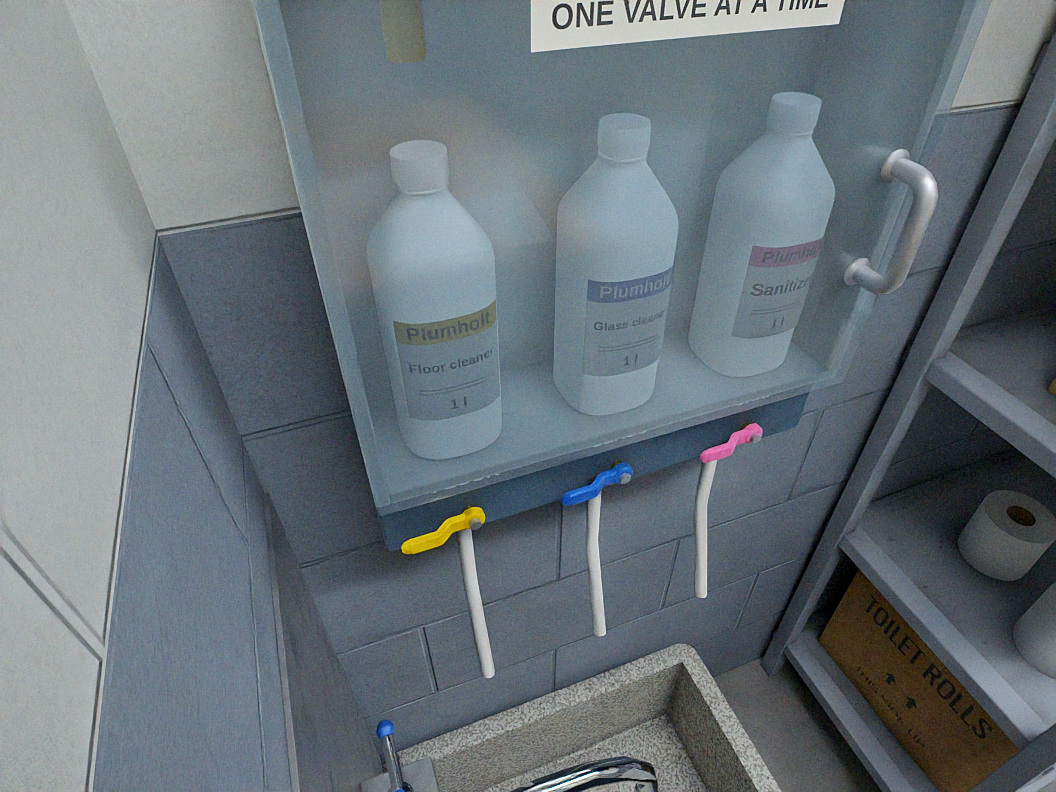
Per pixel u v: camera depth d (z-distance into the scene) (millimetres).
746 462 925
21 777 155
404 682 959
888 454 973
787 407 677
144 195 434
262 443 597
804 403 684
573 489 629
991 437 1191
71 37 354
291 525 675
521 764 1219
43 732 169
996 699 883
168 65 394
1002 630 961
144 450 311
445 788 1158
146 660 249
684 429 635
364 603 804
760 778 1037
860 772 1284
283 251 493
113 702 213
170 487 337
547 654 1071
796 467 988
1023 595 1006
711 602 1182
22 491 190
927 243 770
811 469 1009
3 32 258
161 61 391
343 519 698
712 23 356
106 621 223
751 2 356
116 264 339
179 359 426
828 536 1128
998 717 879
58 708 179
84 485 234
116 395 291
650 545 971
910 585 1023
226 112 421
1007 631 960
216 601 368
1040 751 821
